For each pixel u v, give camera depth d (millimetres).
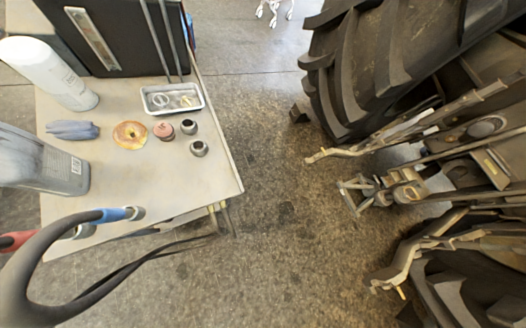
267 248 1274
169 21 460
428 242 1007
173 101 576
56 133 419
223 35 2049
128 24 433
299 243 1359
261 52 2138
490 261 1026
